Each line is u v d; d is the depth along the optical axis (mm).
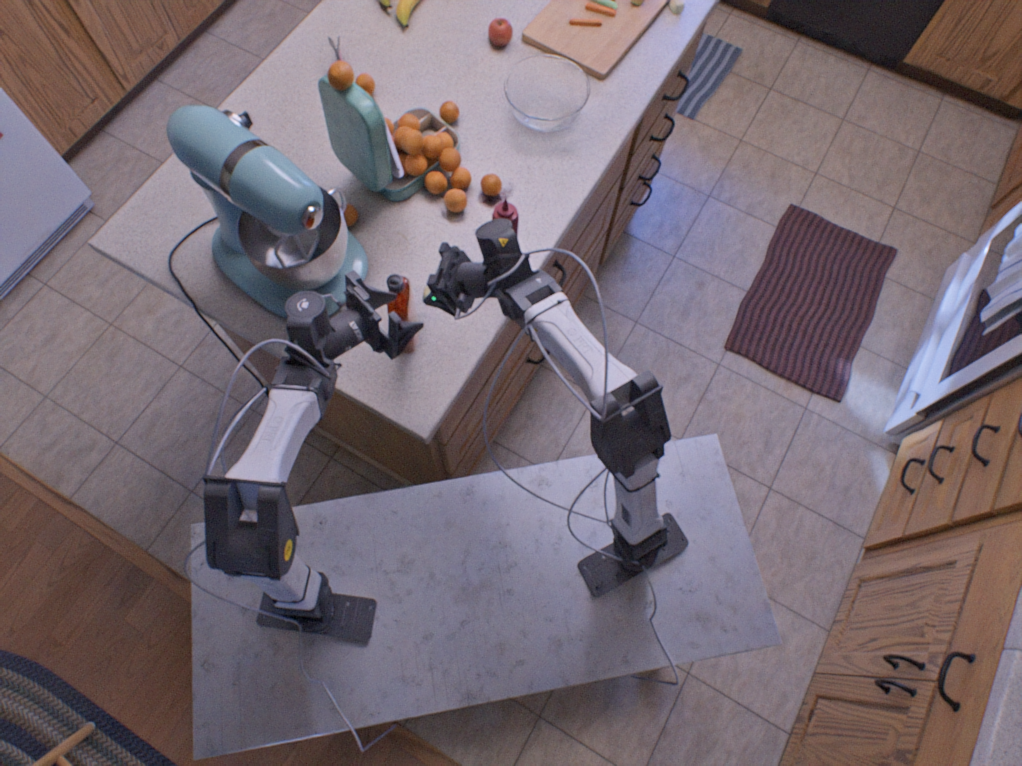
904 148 2735
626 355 2378
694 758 1907
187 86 2831
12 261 2340
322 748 1910
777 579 2094
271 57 1670
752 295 2461
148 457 2226
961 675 1290
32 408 2287
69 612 2042
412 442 1549
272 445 837
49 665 1986
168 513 2157
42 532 2131
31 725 1921
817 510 2176
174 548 2116
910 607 1586
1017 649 1172
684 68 1890
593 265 2201
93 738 1911
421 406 1327
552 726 1936
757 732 1933
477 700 1102
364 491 2189
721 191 2647
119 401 2299
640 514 993
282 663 1120
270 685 1108
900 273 2513
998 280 1775
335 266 1296
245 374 2340
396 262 1450
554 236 1478
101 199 2612
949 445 1835
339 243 1263
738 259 2530
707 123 2776
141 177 2653
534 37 1672
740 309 2439
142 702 1951
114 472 2206
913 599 1592
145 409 2289
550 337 912
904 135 2761
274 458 823
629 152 1854
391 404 1328
